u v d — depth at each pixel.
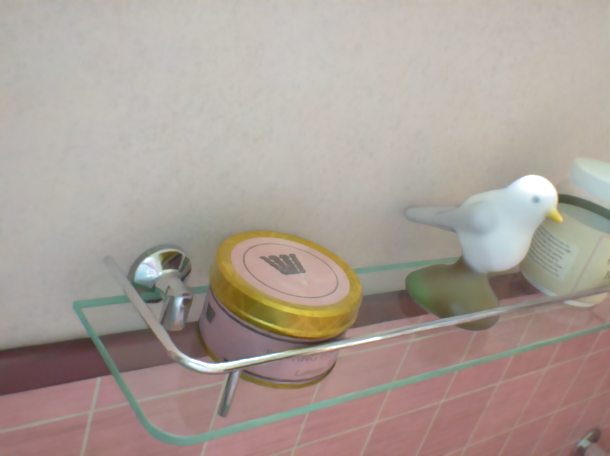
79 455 0.493
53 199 0.389
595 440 1.227
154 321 0.363
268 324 0.379
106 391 0.477
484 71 0.555
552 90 0.625
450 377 0.779
